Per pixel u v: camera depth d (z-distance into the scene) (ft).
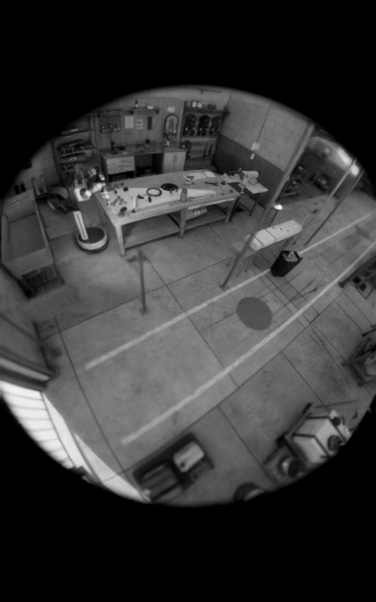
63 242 10.868
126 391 7.425
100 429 6.519
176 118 13.366
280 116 11.833
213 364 8.668
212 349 9.044
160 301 9.928
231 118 15.161
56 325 8.253
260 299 11.213
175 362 8.414
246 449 6.977
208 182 12.383
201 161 18.701
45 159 10.829
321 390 8.820
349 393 8.937
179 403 7.544
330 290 12.860
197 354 8.785
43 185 11.735
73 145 10.701
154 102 11.684
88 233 10.522
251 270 12.377
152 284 10.406
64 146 10.397
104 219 11.952
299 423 7.188
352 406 8.555
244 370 8.767
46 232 10.216
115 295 9.641
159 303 9.854
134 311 9.364
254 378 8.640
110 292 9.680
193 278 11.149
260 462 6.756
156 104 11.901
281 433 7.489
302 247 14.949
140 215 9.360
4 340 4.890
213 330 9.585
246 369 8.809
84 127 9.786
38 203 12.411
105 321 8.821
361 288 13.745
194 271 11.452
